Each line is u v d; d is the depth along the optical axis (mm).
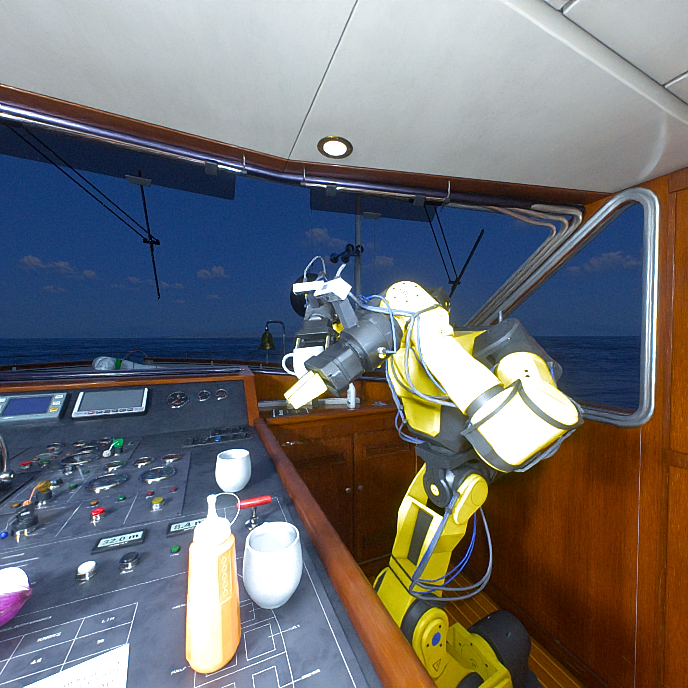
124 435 1263
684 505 932
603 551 1127
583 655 1194
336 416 1601
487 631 1017
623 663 1077
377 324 521
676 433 945
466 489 826
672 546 958
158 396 1434
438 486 866
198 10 550
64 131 809
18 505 737
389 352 491
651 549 1004
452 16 539
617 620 1092
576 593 1214
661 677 983
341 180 1067
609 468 1106
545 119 762
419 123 799
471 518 1702
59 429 1218
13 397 1240
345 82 687
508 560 1492
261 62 648
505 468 453
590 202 1140
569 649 1241
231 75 683
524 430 412
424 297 524
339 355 494
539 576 1351
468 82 670
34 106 797
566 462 1240
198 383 1544
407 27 562
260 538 511
